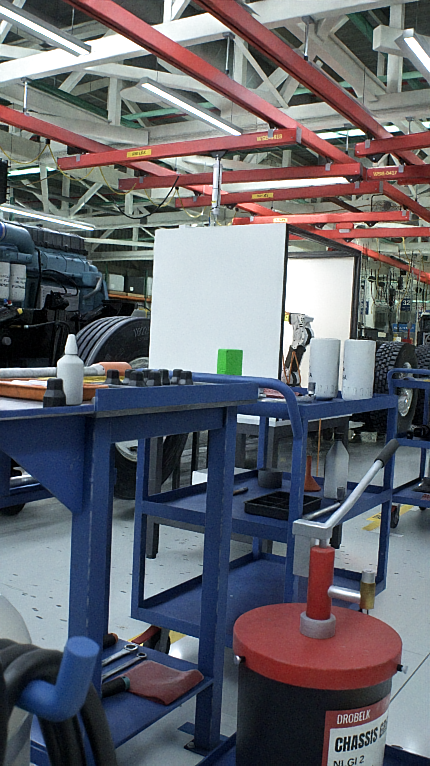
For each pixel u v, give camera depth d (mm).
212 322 3194
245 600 2426
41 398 1418
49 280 4755
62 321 4285
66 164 10523
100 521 1374
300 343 3346
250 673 1330
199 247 3224
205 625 1794
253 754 1324
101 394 1298
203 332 3221
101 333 3866
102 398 1301
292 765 1274
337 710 1257
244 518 2173
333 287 3798
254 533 2007
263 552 2907
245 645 1322
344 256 3734
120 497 4004
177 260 3290
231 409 1762
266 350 3051
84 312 4852
